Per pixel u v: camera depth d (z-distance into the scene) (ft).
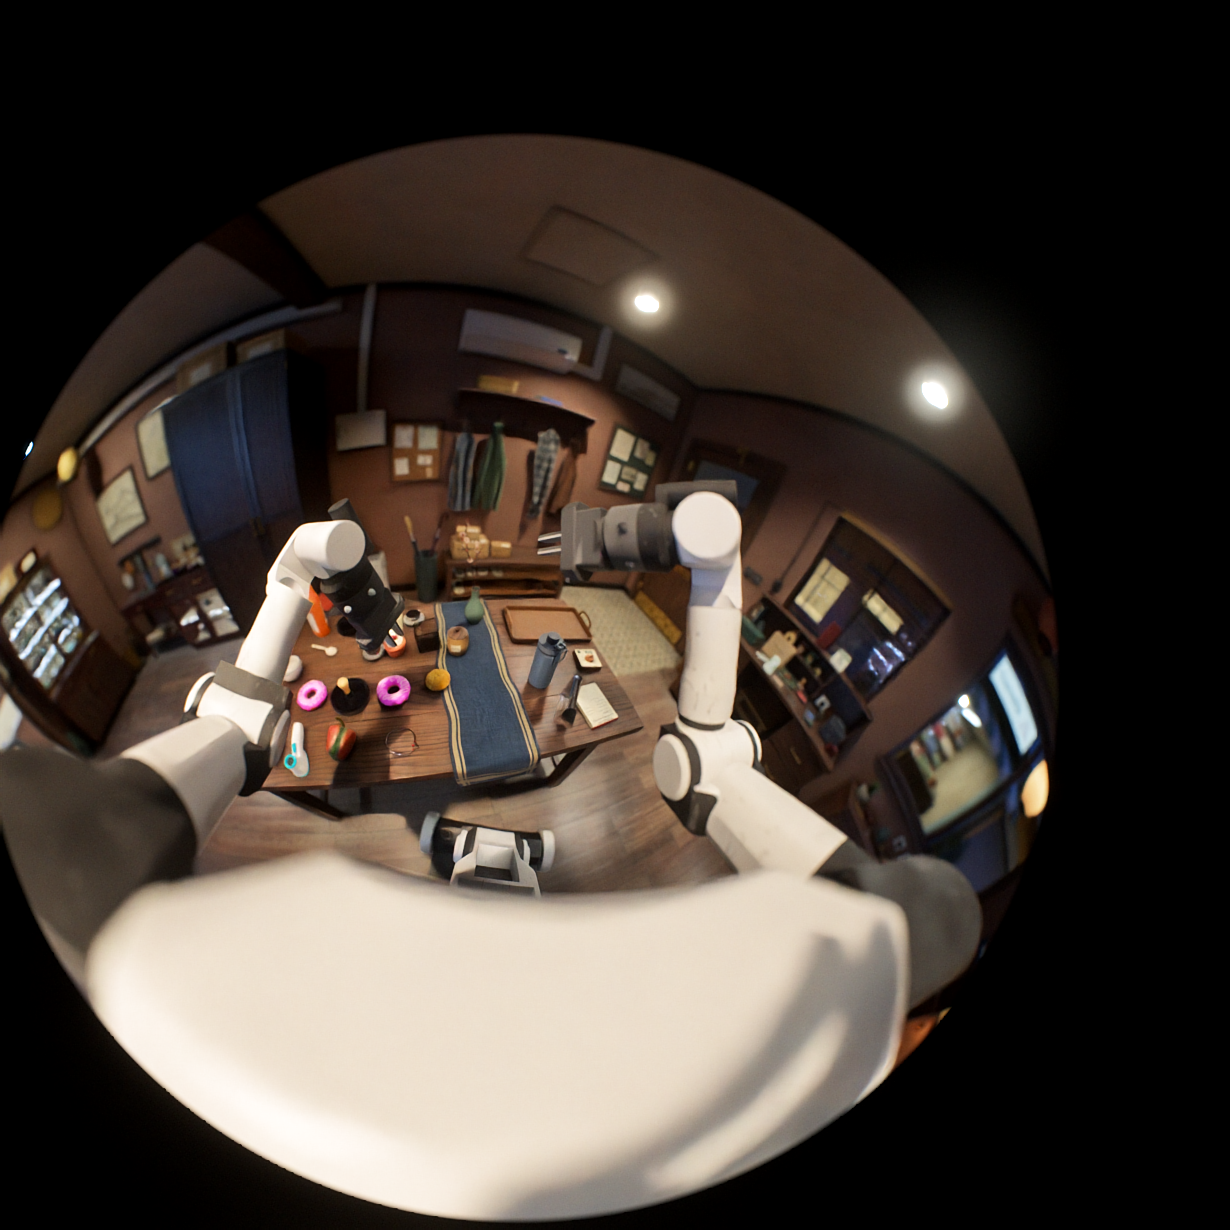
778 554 3.822
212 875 1.493
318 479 3.550
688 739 0.760
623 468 5.966
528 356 2.872
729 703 0.723
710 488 0.556
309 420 2.364
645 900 0.191
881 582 1.571
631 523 0.753
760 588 4.583
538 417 4.412
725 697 0.713
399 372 2.695
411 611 2.905
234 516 2.457
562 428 4.747
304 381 1.602
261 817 2.629
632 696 6.141
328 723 1.905
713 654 0.704
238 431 1.365
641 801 4.311
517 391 3.787
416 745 1.981
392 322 1.584
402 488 5.107
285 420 1.774
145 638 2.903
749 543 4.500
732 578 0.722
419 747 1.967
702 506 0.515
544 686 2.588
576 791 4.330
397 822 3.417
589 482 6.280
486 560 6.572
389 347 2.094
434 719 2.176
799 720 2.900
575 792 4.312
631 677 6.607
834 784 2.721
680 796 0.717
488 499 5.672
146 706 2.359
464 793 3.994
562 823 3.896
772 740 3.486
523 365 3.216
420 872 2.977
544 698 2.543
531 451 5.230
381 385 2.806
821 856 0.219
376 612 1.237
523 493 6.213
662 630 8.484
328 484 4.102
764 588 4.467
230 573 3.189
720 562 0.602
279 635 0.706
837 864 0.173
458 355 2.732
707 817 0.609
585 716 2.444
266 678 0.682
